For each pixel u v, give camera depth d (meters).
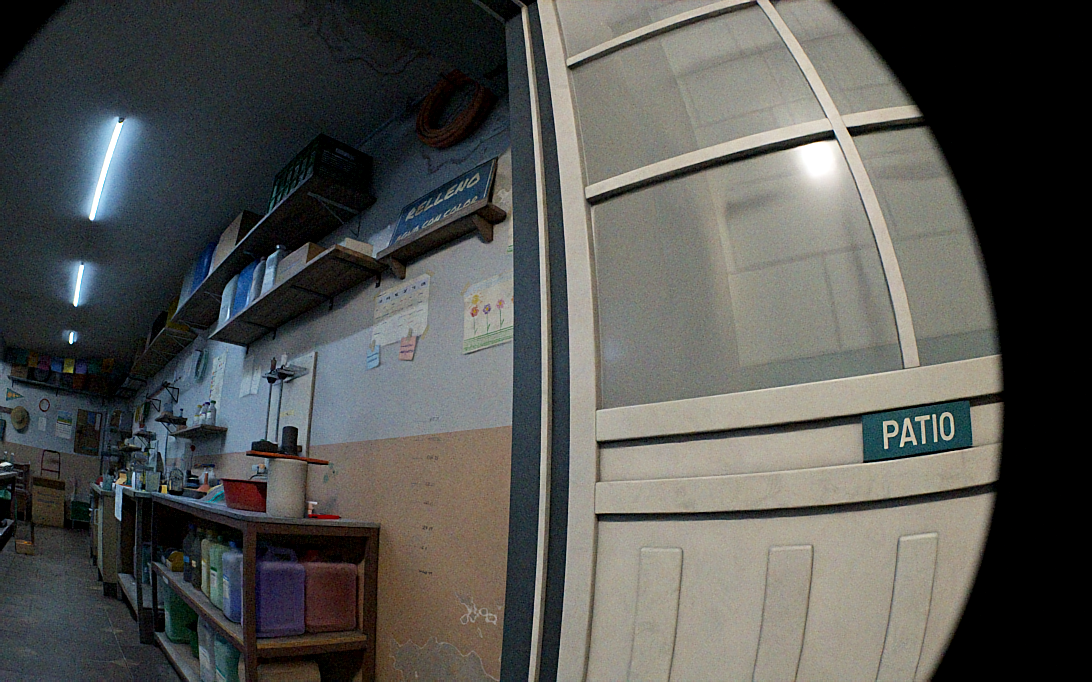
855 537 0.377
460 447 1.414
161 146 2.110
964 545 0.264
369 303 1.880
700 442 0.537
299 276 1.891
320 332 2.132
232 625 1.404
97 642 1.981
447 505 1.414
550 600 0.685
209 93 1.787
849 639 0.350
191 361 3.820
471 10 1.095
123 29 1.240
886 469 0.356
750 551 0.467
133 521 3.221
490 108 1.563
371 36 1.563
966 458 0.276
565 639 0.603
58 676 1.397
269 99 1.895
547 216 0.805
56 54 1.208
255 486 1.613
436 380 1.532
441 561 1.394
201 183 2.514
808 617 0.396
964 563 0.258
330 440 1.925
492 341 1.385
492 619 1.227
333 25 1.487
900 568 0.322
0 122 1.458
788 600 0.415
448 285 1.563
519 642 0.708
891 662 0.296
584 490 0.628
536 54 0.882
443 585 1.373
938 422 0.310
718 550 0.496
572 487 0.642
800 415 0.442
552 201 0.801
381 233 1.913
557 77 0.765
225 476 2.771
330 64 1.710
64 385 6.251
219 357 3.200
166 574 2.017
